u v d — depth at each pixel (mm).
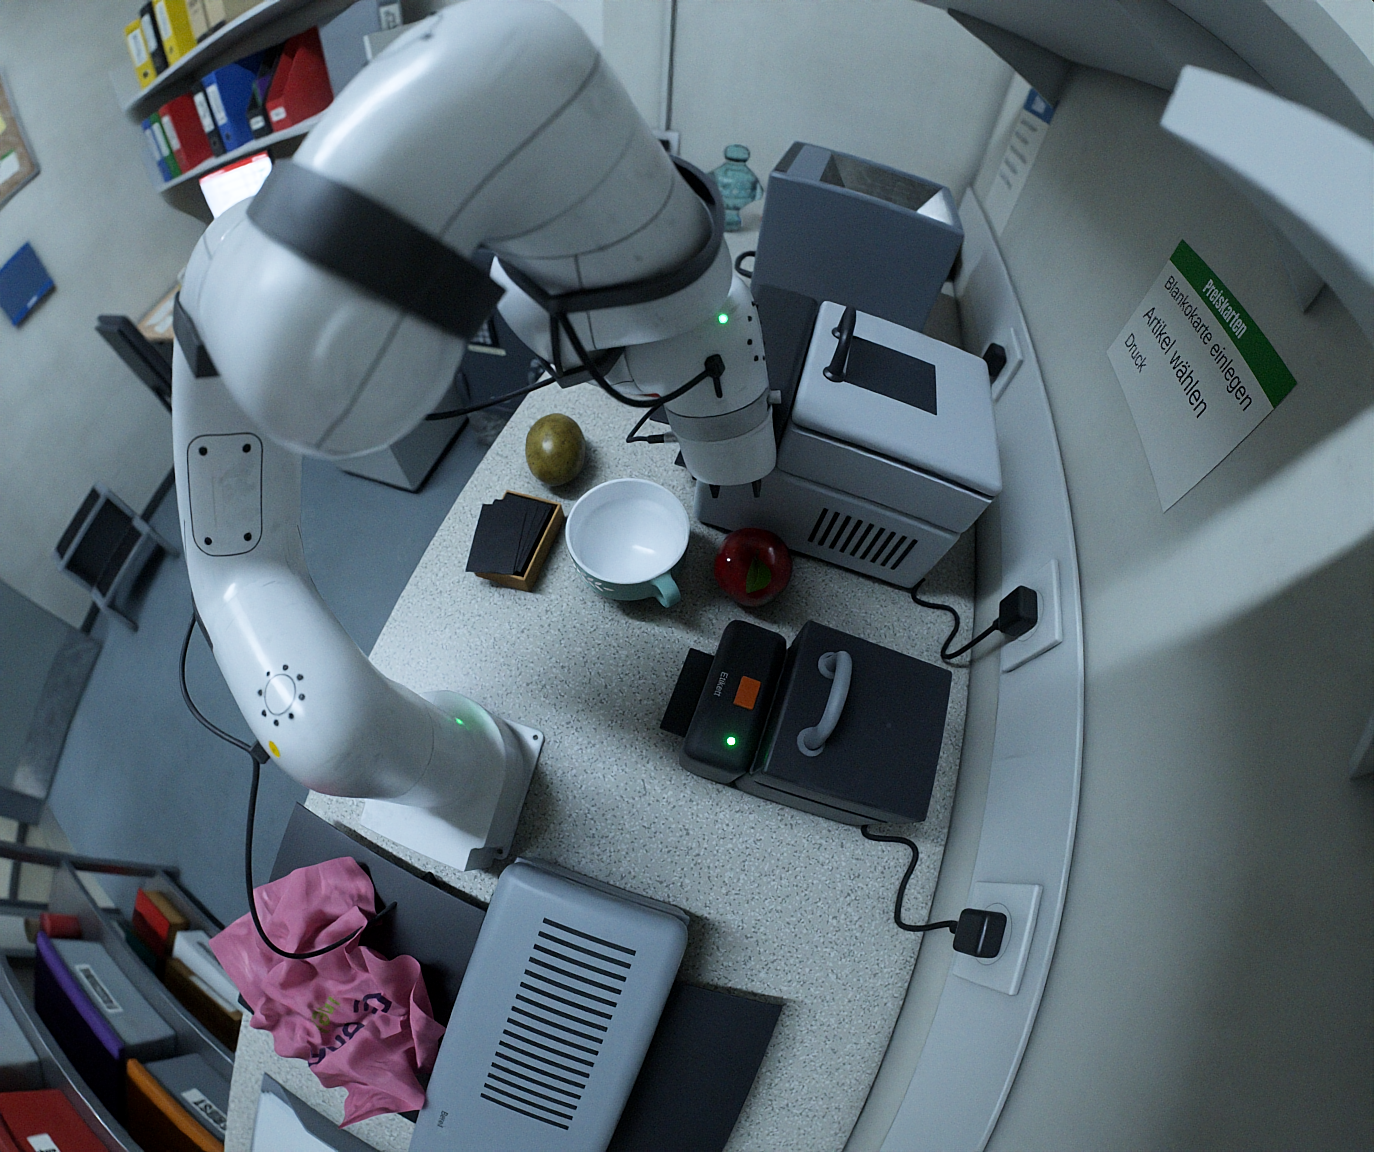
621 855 425
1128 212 290
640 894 410
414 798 297
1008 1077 190
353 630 1425
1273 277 130
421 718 281
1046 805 304
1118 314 328
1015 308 561
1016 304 560
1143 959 158
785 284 660
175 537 1531
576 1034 275
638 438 399
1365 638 83
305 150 76
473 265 112
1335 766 87
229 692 1290
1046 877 269
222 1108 348
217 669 1318
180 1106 271
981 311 700
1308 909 72
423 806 330
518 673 494
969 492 392
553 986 291
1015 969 242
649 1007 289
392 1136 263
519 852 419
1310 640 120
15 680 801
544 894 322
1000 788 374
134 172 729
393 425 134
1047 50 325
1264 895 102
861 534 492
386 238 90
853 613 542
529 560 525
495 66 76
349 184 79
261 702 191
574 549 500
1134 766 236
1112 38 130
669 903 408
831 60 690
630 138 123
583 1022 280
